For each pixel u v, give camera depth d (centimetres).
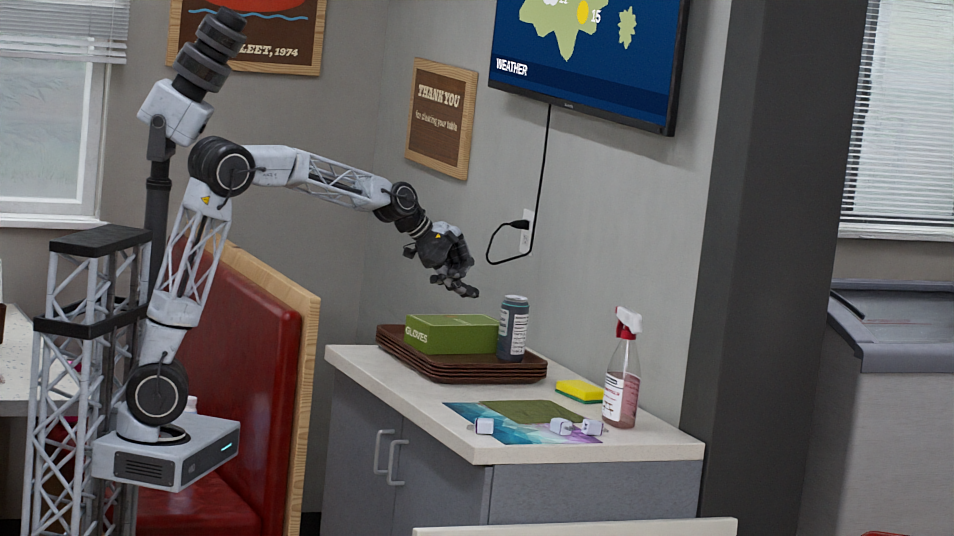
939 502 635.5
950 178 691.5
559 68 475.4
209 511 486.4
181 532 480.0
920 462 628.9
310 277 603.1
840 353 622.4
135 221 576.9
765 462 426.1
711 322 420.1
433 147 556.5
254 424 498.8
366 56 596.6
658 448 415.1
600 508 412.1
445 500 416.8
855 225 688.6
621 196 460.1
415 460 432.2
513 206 513.0
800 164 414.8
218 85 429.6
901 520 630.3
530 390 451.9
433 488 422.8
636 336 451.7
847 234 677.5
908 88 677.5
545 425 420.1
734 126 413.7
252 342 502.0
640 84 438.8
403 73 584.2
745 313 416.3
